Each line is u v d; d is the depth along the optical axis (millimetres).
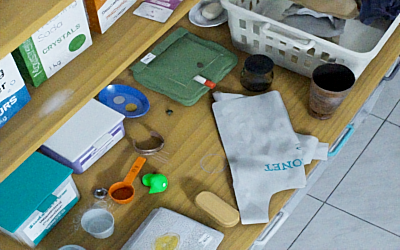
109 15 1082
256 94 1459
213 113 1428
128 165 1348
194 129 1402
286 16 1510
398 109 2415
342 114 1421
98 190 1301
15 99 970
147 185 1299
